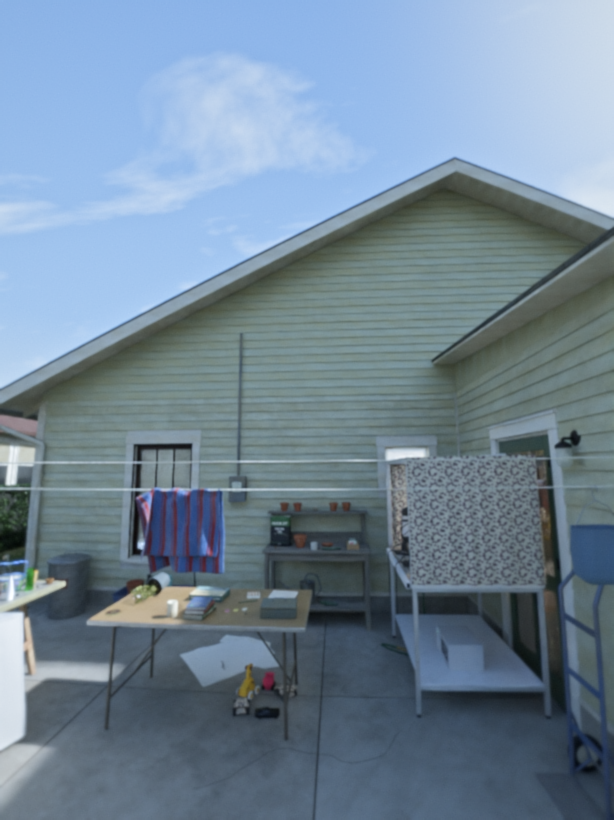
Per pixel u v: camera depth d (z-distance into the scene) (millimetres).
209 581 4651
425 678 2628
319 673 3120
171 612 2512
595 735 2159
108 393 5134
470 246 5109
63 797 1855
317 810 1810
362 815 1778
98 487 4927
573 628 2408
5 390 4714
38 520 4913
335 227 4755
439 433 4738
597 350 2177
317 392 4931
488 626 3479
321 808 1822
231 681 3001
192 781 1990
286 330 5091
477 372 4093
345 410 4875
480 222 5159
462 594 4408
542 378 2777
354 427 4832
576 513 2400
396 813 1785
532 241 5067
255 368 5041
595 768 1973
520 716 2496
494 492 2689
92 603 4687
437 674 2676
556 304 2554
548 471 2747
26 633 3085
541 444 2838
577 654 2368
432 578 2637
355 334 5020
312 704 2695
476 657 2722
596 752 1768
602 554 1383
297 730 2415
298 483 4766
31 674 3026
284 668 2385
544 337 2754
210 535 1557
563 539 2528
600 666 1762
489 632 3349
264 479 4796
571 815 1716
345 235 5241
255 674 3109
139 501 1559
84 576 4440
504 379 3417
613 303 2035
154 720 2504
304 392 4943
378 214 5140
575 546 1448
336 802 1857
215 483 4837
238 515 4747
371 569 4540
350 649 3542
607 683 2096
